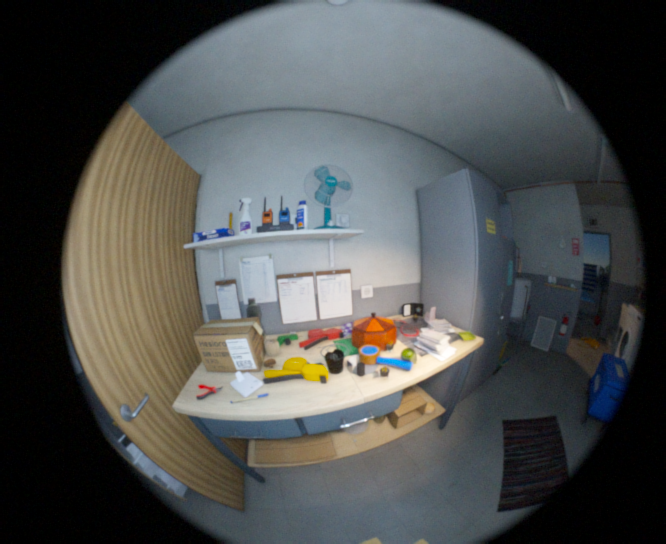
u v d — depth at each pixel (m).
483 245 0.798
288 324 0.993
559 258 1.106
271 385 0.512
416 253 1.252
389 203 1.117
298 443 0.692
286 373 0.554
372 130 0.981
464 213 0.816
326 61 0.337
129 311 0.201
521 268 1.795
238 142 0.679
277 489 0.394
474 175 0.724
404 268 1.230
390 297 1.220
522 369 1.171
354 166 0.990
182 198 0.509
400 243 1.190
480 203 0.758
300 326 1.021
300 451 0.631
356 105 0.785
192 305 0.670
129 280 0.212
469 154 1.234
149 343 0.280
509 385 1.050
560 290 1.121
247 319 0.686
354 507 0.329
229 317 0.838
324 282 1.023
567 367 0.699
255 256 0.872
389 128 1.024
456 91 0.456
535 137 0.458
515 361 1.363
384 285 1.188
